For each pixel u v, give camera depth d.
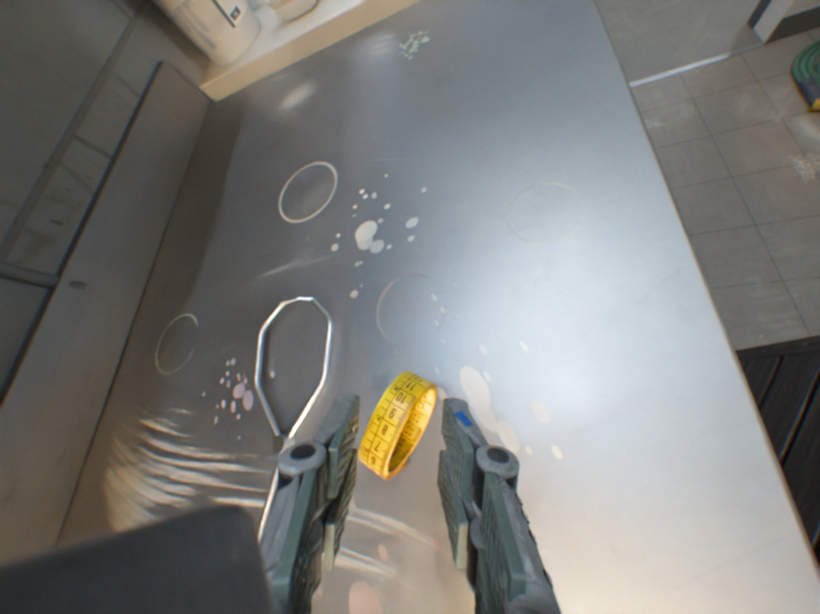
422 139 0.300
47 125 0.340
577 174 0.226
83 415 0.326
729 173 0.962
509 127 0.265
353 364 0.241
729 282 0.866
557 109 0.252
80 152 0.365
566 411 0.177
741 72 1.056
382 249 0.271
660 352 0.170
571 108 0.248
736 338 0.818
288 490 0.084
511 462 0.098
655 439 0.158
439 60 0.333
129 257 0.385
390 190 0.292
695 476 0.148
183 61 0.507
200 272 0.364
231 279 0.337
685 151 1.036
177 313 0.353
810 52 0.979
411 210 0.274
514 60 0.290
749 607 0.128
